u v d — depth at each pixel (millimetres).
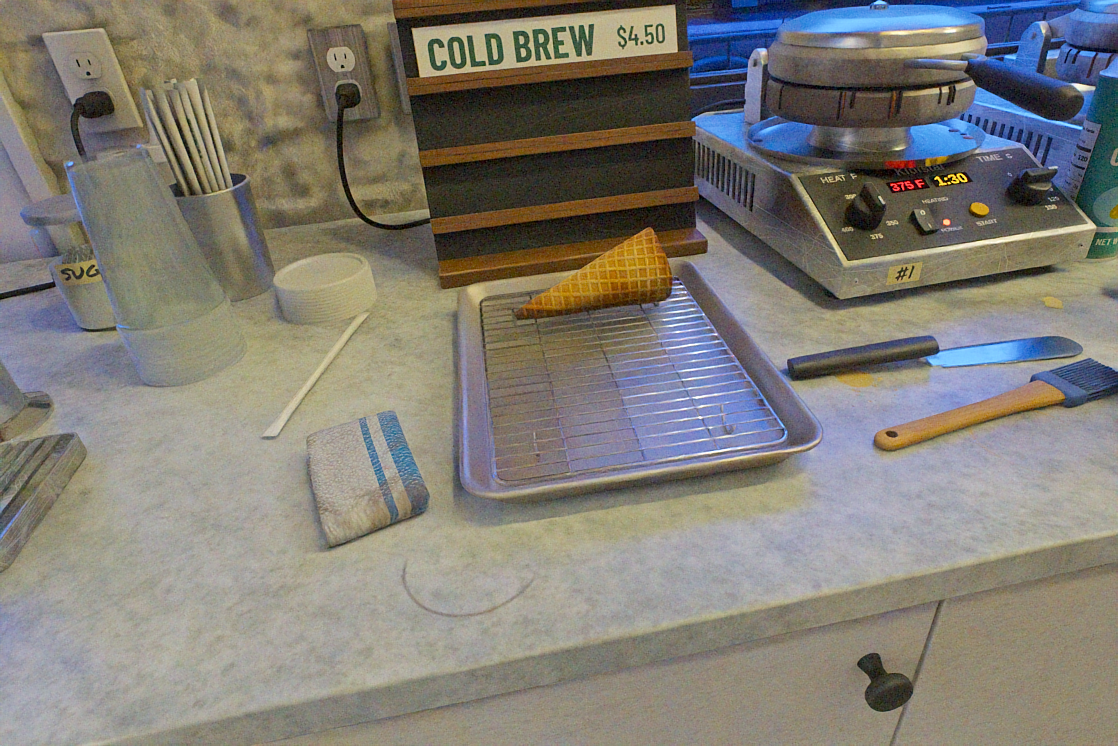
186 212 681
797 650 417
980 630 445
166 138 662
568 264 741
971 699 494
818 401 510
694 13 3678
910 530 395
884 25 627
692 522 413
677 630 354
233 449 508
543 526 418
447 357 605
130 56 837
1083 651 487
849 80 644
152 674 346
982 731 525
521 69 689
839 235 621
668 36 708
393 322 672
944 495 417
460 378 523
